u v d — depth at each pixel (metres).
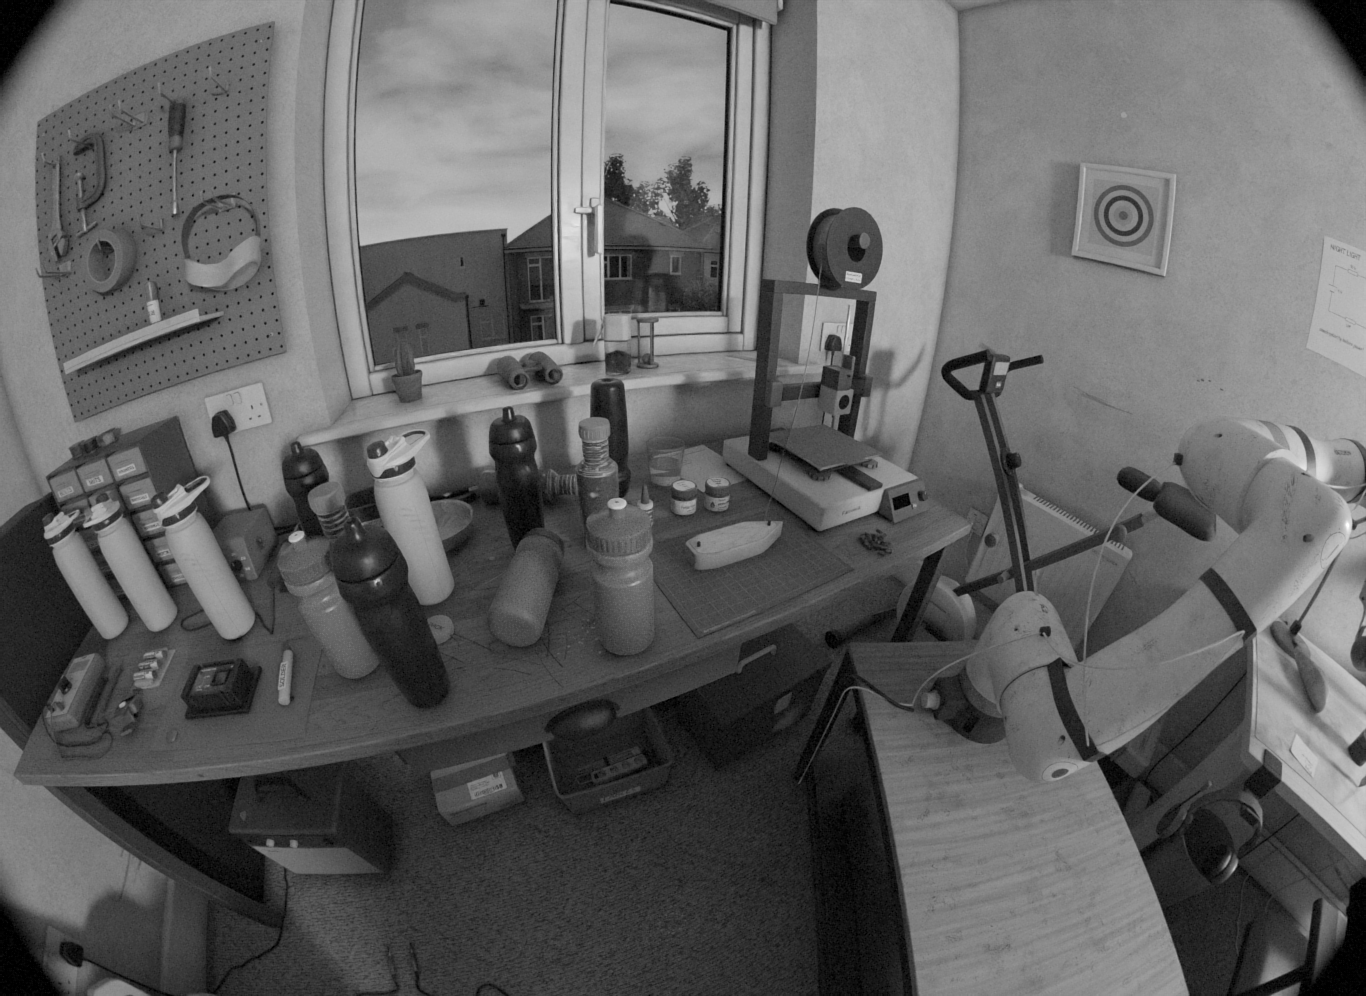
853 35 0.762
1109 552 0.920
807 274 1.073
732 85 0.925
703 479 0.952
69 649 0.275
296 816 0.564
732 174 1.067
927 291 1.314
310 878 0.616
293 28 0.314
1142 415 0.828
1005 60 0.777
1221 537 0.639
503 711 0.435
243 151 0.383
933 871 0.405
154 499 0.317
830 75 0.809
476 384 0.940
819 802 0.867
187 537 0.357
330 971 0.431
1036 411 1.153
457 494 0.841
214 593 0.399
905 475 0.867
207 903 0.410
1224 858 0.214
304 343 0.621
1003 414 1.270
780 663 1.117
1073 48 0.570
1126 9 0.354
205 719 0.315
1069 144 0.752
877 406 1.440
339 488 0.436
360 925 0.562
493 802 0.905
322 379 0.679
